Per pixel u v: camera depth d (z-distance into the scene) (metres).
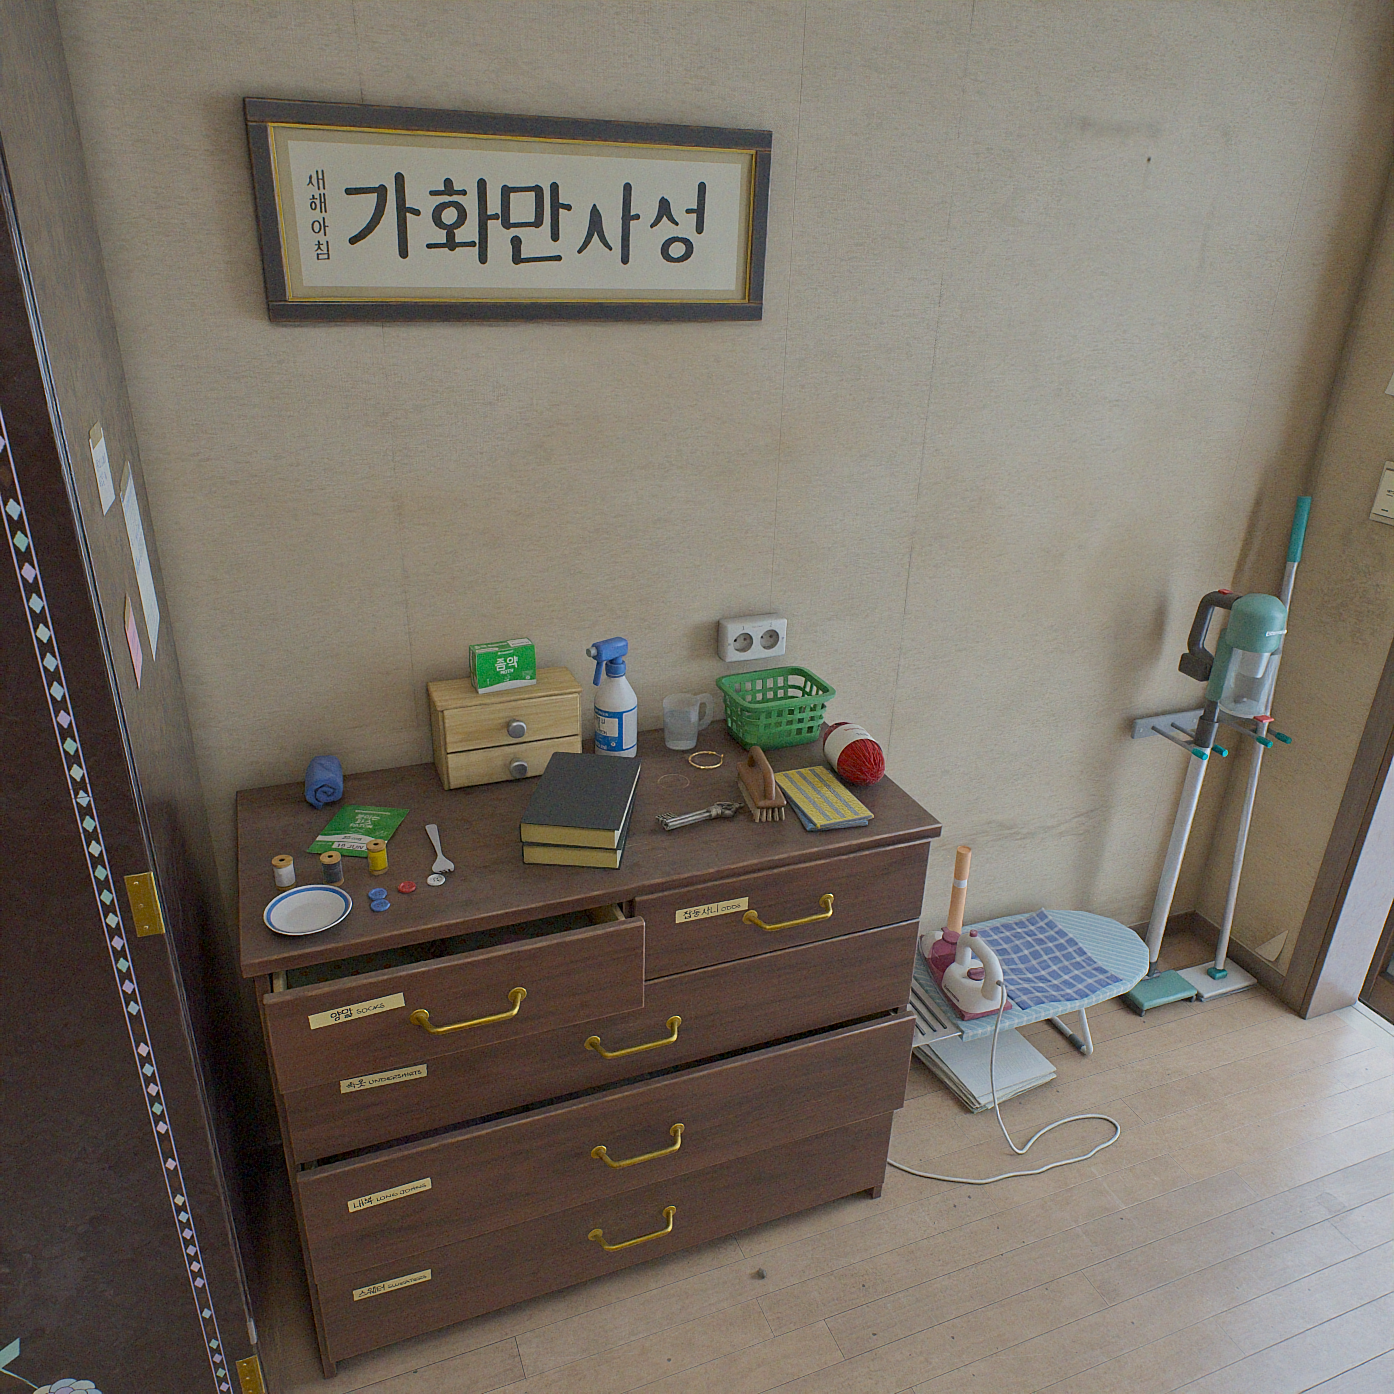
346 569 1.654
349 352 1.534
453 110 1.443
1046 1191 2.047
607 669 1.785
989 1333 1.783
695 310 1.670
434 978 1.368
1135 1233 1.967
